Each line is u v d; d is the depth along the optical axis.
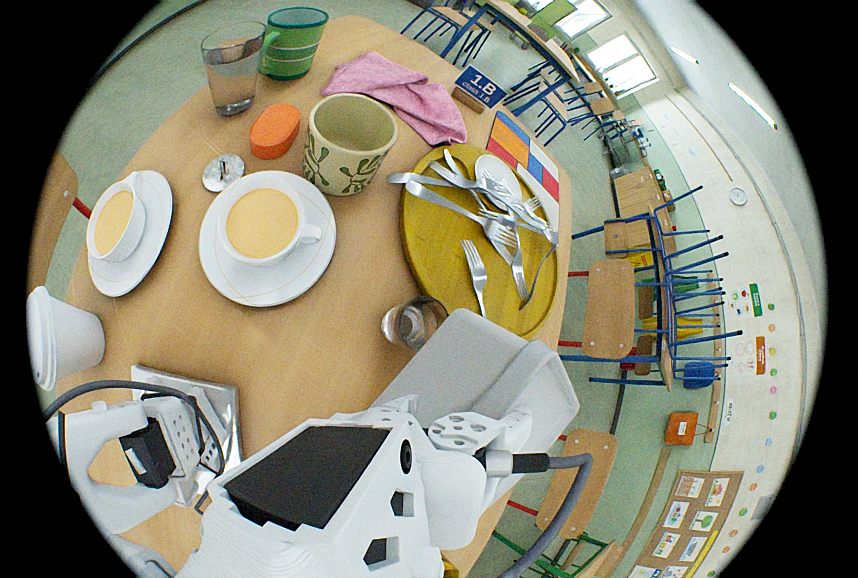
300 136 0.243
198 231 0.178
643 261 2.068
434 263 0.307
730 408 0.875
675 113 2.183
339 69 0.264
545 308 0.417
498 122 0.457
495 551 1.087
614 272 0.626
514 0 2.078
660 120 2.588
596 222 2.284
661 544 0.663
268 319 0.214
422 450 0.060
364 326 0.265
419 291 0.305
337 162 0.200
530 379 0.114
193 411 0.114
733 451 0.601
